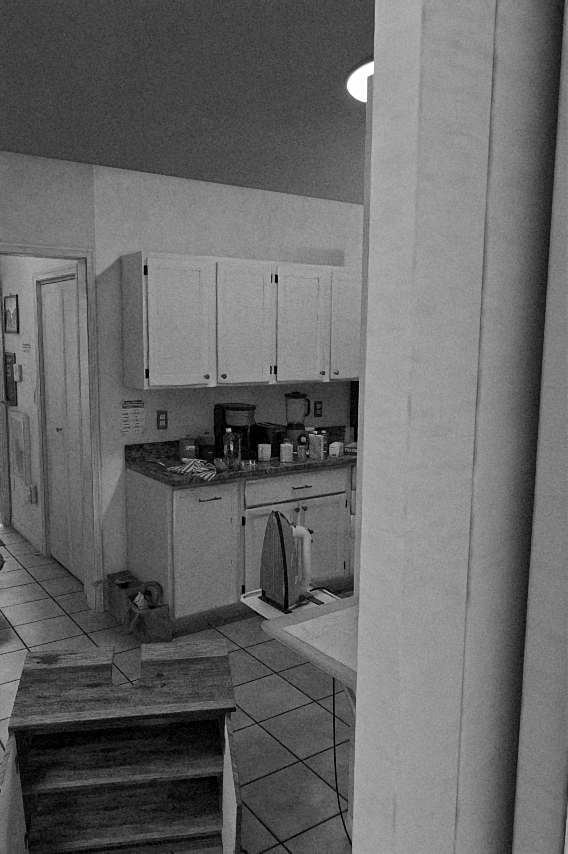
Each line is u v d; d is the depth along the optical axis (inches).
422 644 12.50
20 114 127.49
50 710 78.78
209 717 91.57
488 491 13.07
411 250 11.30
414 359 11.53
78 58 112.79
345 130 149.07
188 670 86.01
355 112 141.68
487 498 13.07
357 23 112.29
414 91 11.01
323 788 101.26
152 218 160.23
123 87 122.68
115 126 135.88
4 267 221.03
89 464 159.62
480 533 13.08
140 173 157.32
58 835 85.93
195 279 154.64
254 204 175.34
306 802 98.20
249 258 176.37
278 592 79.00
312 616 76.54
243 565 158.23
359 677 13.18
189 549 149.05
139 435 164.80
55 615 161.75
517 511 13.66
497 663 13.88
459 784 13.68
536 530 13.03
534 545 13.09
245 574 158.16
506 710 14.26
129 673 134.70
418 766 12.84
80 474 176.45
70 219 149.60
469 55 11.42
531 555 13.18
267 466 158.57
